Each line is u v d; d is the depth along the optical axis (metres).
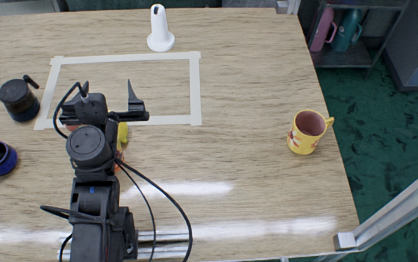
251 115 1.007
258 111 1.016
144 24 1.214
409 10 2.107
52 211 0.577
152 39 1.140
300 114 0.906
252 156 0.932
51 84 1.048
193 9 1.269
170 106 1.016
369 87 2.306
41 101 1.011
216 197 0.863
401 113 2.192
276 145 0.954
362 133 2.092
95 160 0.519
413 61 2.106
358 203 1.835
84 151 0.514
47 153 0.915
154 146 0.939
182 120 0.989
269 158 0.930
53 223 0.809
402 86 2.249
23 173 0.879
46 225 0.805
